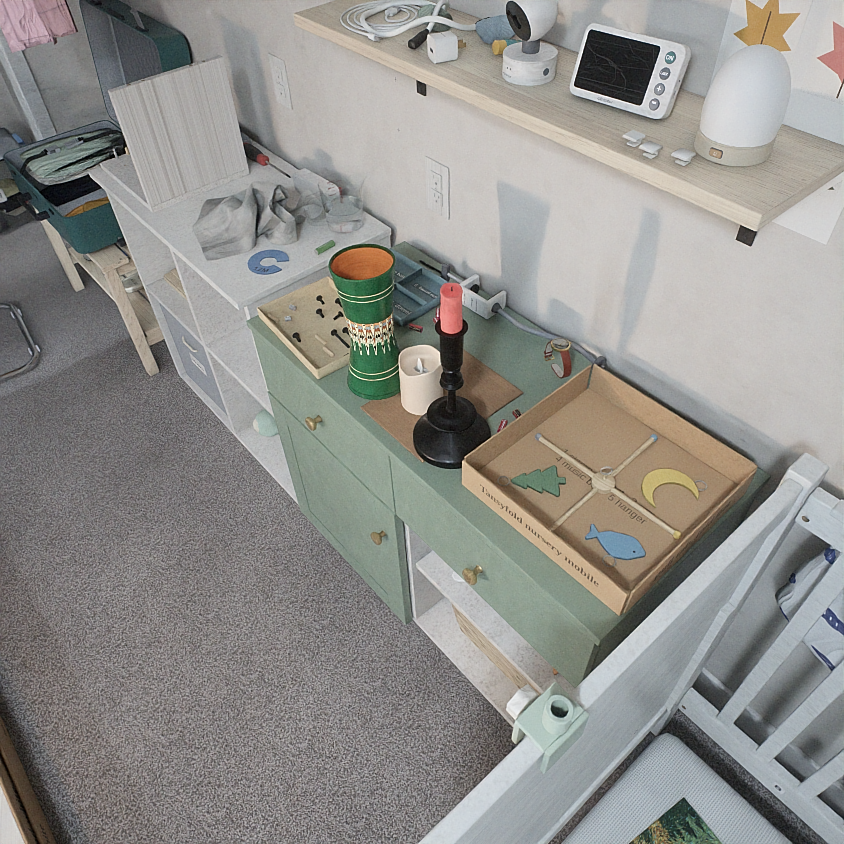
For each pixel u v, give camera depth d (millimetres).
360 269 1167
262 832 1455
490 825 771
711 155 783
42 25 1895
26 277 2812
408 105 1372
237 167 1765
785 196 735
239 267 1523
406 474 1175
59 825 1475
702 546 1088
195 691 1659
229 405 2098
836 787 1403
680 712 1592
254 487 2063
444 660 1691
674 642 952
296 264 1524
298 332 1381
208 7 1784
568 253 1239
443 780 1511
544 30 899
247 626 1766
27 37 1903
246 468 2112
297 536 1943
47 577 1879
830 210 855
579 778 1112
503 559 1043
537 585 999
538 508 1081
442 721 1595
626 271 1157
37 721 1622
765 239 940
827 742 1373
